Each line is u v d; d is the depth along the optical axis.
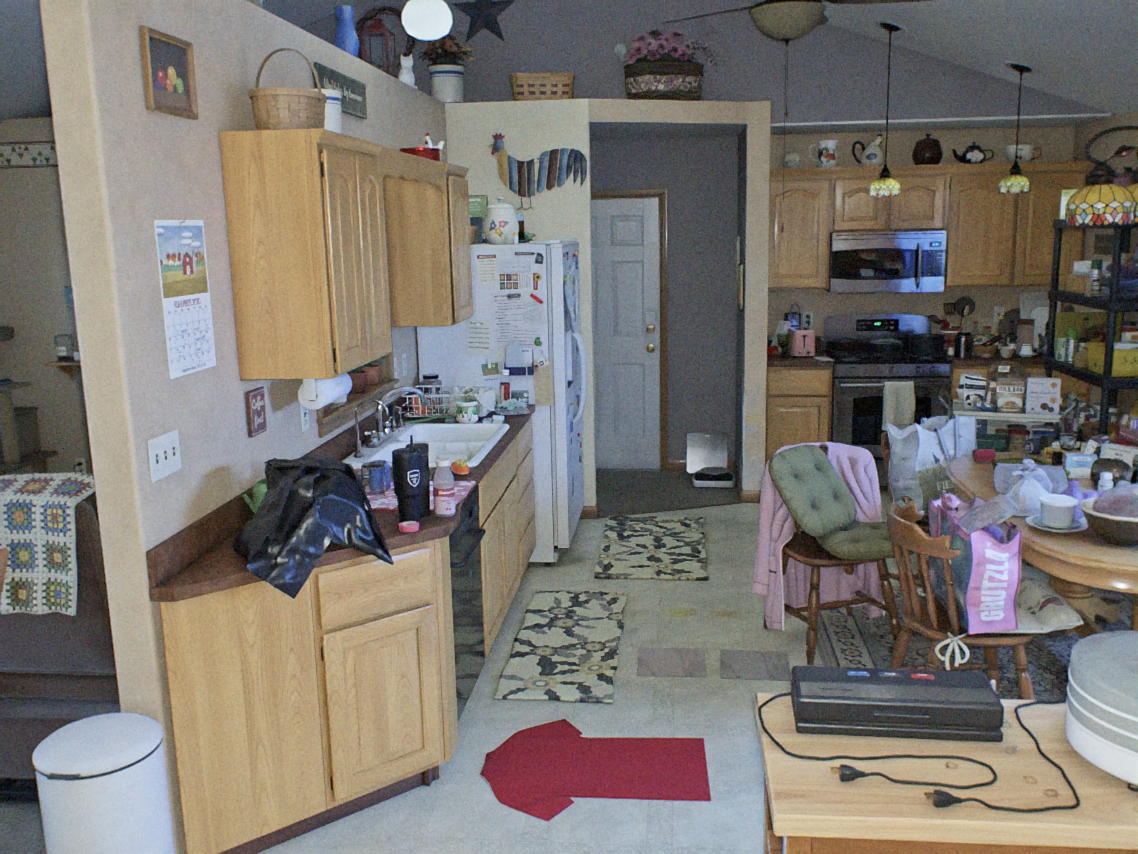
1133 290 5.317
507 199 6.105
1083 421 6.039
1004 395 5.590
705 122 6.196
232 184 3.099
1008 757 1.790
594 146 7.274
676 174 7.253
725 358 7.471
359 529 2.972
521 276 5.236
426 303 4.847
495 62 6.556
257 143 3.067
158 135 2.717
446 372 5.376
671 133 6.848
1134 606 3.539
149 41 2.648
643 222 7.342
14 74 5.666
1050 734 1.866
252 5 3.316
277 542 2.826
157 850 2.566
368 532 2.989
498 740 3.668
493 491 4.215
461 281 4.974
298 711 2.966
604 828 3.117
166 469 2.749
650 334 7.493
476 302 5.287
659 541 5.913
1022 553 3.495
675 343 7.487
